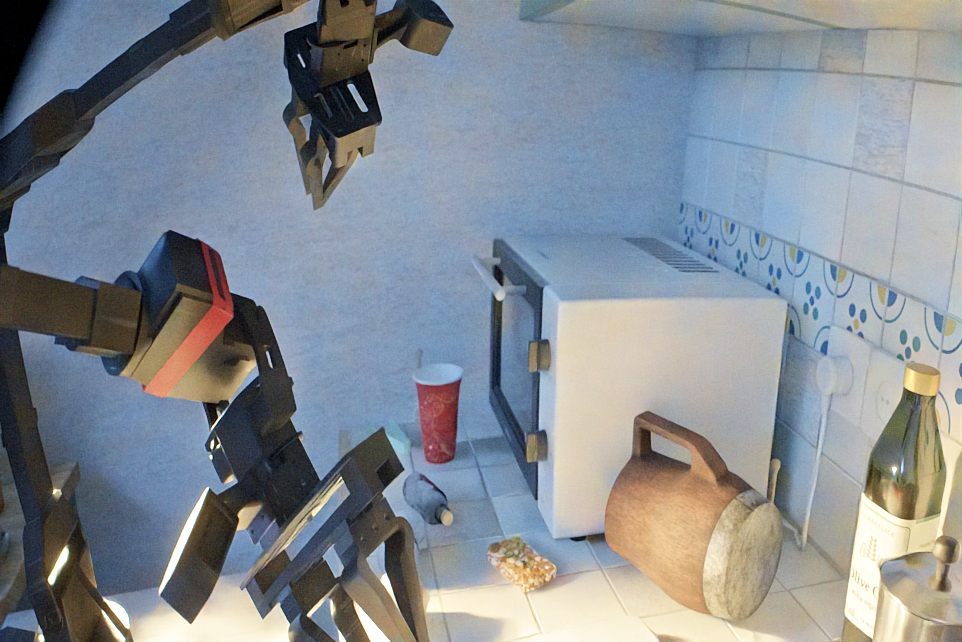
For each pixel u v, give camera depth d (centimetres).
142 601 65.1
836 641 86.5
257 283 99.1
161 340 29.4
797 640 85.4
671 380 92.3
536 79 111.8
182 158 84.2
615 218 127.9
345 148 47.3
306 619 41.4
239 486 36.4
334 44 45.1
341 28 43.5
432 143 107.1
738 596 81.9
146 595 66.2
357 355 112.8
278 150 93.5
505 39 106.5
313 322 106.7
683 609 87.5
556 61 112.2
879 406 88.3
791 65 97.5
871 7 67.4
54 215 72.1
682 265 106.8
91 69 67.8
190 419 99.2
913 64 77.1
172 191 85.1
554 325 84.2
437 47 53.2
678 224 134.1
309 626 41.4
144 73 35.0
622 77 118.8
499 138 112.5
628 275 96.9
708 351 93.4
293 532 42.3
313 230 101.5
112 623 48.7
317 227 101.7
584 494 91.7
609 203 126.4
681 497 81.1
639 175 127.1
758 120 106.4
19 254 69.4
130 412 92.0
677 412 94.2
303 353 107.4
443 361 121.3
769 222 106.6
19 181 29.7
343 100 48.0
